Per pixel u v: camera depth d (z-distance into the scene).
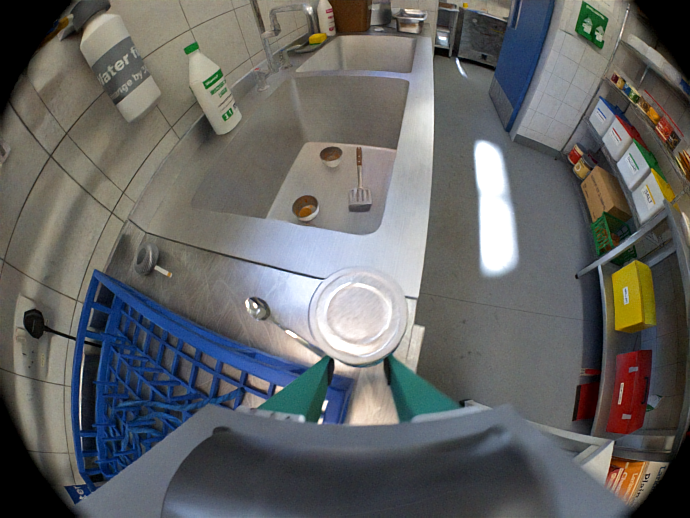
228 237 0.359
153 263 0.337
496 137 1.686
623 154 0.717
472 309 1.135
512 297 1.133
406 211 0.350
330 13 0.710
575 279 1.115
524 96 1.403
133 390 0.245
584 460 0.148
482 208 1.384
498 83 1.721
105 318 0.289
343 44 0.879
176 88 0.355
